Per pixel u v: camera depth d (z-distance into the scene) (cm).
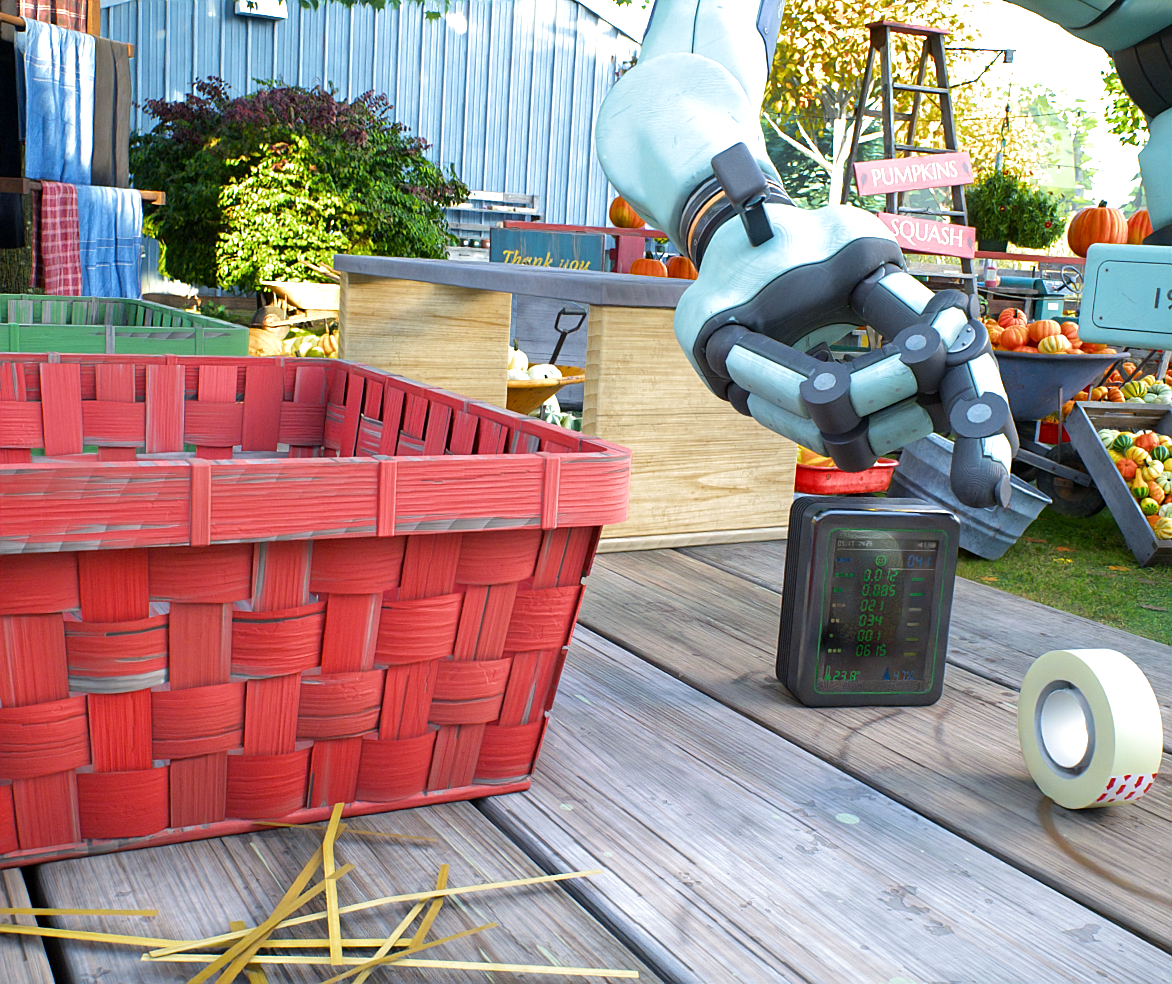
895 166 718.8
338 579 40.4
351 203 1194.0
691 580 77.8
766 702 57.3
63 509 35.2
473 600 43.1
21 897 37.1
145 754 39.6
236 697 40.3
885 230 63.7
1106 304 108.2
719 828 44.4
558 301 578.0
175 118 1297.2
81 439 63.6
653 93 73.4
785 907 39.3
